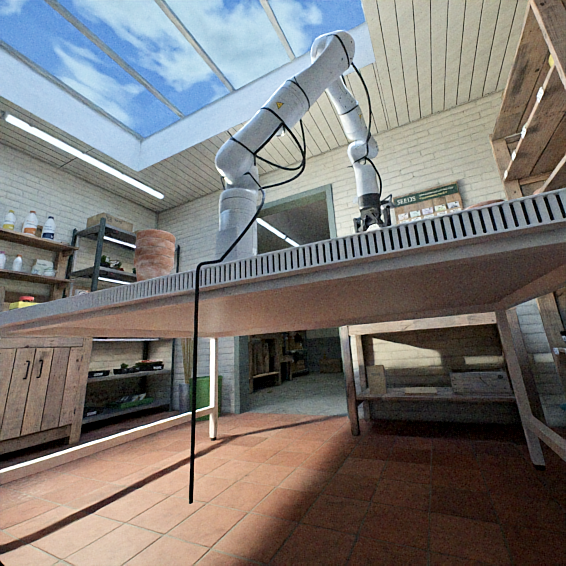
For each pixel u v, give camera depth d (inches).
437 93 92.21
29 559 33.88
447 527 35.53
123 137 118.03
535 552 30.47
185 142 110.93
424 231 16.83
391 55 78.94
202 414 74.36
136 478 55.78
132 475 57.36
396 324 74.50
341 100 33.92
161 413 117.99
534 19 44.01
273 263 20.80
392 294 37.88
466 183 90.72
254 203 27.44
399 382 86.85
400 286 32.74
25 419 73.68
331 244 19.18
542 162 61.07
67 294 109.07
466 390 67.33
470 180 90.39
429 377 83.66
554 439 38.63
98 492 51.19
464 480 46.79
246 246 25.30
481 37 75.82
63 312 30.69
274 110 27.63
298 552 32.84
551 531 33.66
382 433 73.66
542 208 14.50
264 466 57.54
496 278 31.77
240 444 72.12
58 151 106.57
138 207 146.13
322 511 40.60
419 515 38.26
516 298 42.17
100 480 56.18
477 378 66.78
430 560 30.43
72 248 106.38
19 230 100.52
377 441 67.89
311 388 163.42
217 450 68.86
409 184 98.71
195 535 37.13
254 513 41.29
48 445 82.95
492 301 53.26
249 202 26.74
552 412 70.63
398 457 57.74
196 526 39.04
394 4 67.08
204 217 139.70
